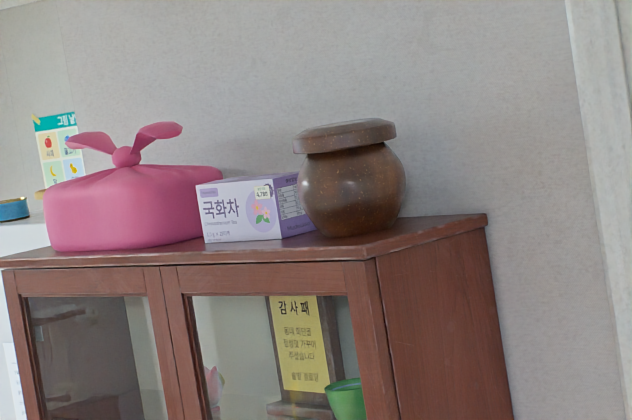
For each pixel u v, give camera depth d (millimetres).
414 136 2103
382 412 1926
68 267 2353
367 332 1921
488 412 2026
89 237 2337
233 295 2092
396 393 1930
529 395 2040
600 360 1950
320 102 2216
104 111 2568
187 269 2145
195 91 2401
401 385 1933
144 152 2514
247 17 2292
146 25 2456
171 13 2409
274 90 2278
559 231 1960
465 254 2011
